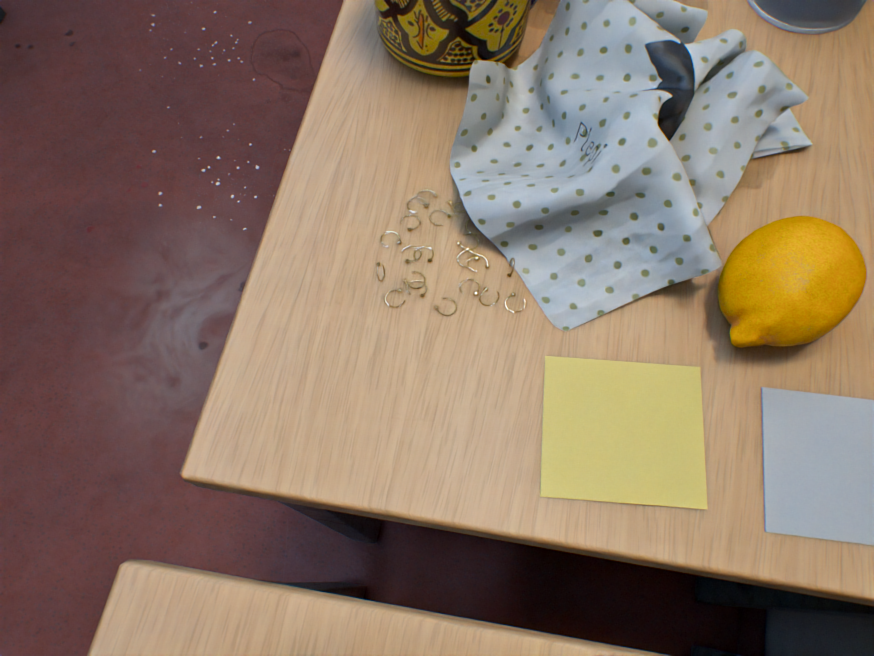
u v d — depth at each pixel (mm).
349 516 773
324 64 551
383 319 469
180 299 1340
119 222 1402
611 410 446
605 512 424
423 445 438
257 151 1468
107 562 1161
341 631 361
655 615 1138
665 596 1149
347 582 1145
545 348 463
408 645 359
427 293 477
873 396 452
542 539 419
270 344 462
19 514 1189
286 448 436
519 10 493
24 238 1387
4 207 1413
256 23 1599
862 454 436
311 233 494
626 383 452
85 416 1253
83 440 1237
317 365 457
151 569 373
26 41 1574
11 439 1237
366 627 362
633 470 431
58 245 1382
